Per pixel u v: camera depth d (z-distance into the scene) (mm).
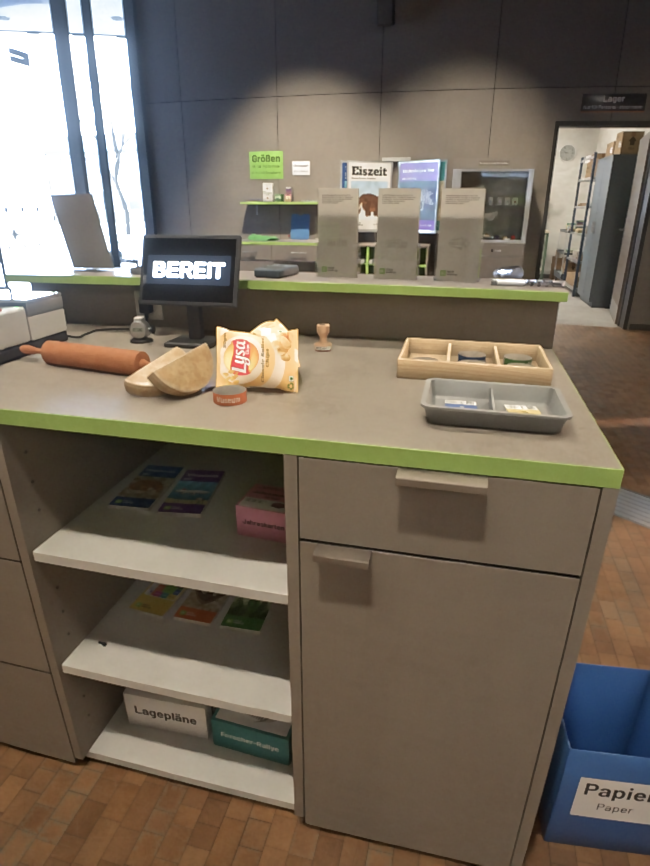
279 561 1055
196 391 1004
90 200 1478
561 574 817
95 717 1340
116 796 1260
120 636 1277
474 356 1233
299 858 1140
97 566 1049
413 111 5905
